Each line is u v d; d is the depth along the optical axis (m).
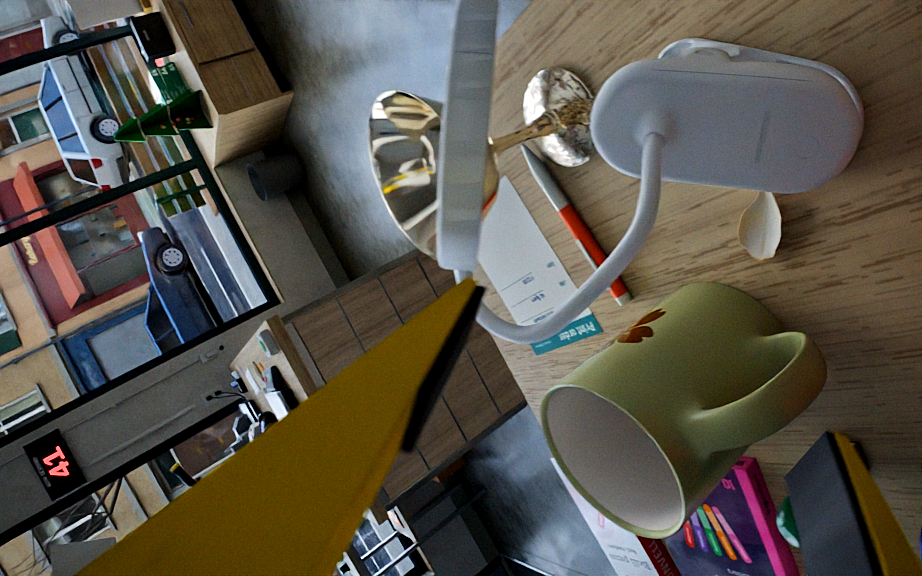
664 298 0.353
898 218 0.232
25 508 2.678
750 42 0.253
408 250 2.829
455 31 0.133
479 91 0.128
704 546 0.422
